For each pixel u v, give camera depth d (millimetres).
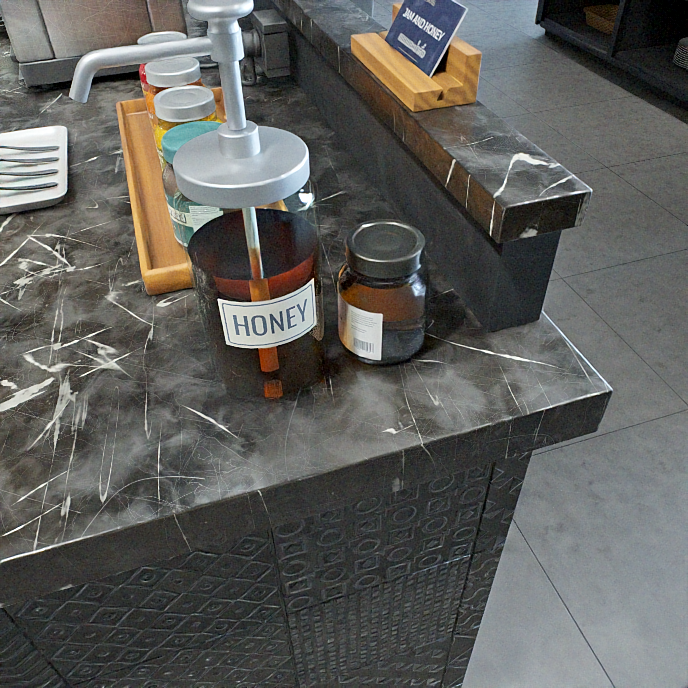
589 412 478
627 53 3297
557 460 1514
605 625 1222
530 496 1442
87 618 500
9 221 670
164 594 512
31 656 511
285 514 439
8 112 891
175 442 443
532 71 3434
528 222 434
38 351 517
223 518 419
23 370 500
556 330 520
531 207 426
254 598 564
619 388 1683
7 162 765
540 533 1372
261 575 542
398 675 816
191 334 528
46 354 514
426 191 573
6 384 489
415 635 744
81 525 395
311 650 678
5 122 865
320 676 734
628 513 1403
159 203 675
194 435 447
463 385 477
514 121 2959
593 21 3607
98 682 575
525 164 463
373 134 675
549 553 1336
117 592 489
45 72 925
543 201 426
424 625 733
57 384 488
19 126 854
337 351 508
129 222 663
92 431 452
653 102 3083
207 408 466
